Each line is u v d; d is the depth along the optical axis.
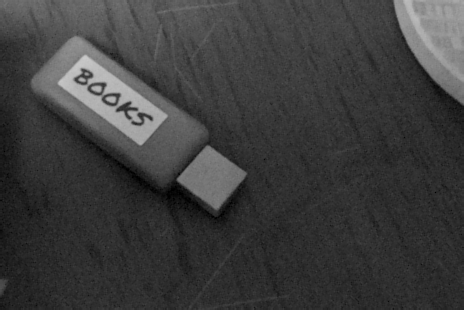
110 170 0.255
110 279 0.244
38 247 0.247
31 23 0.271
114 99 0.253
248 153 0.258
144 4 0.274
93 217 0.250
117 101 0.253
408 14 0.264
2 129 0.258
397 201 0.254
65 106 0.253
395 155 0.259
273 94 0.265
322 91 0.266
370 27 0.274
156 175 0.246
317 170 0.257
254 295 0.244
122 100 0.253
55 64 0.257
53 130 0.259
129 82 0.255
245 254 0.248
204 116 0.262
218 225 0.250
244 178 0.249
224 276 0.245
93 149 0.257
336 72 0.268
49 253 0.246
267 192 0.254
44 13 0.272
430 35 0.260
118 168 0.255
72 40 0.260
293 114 0.263
